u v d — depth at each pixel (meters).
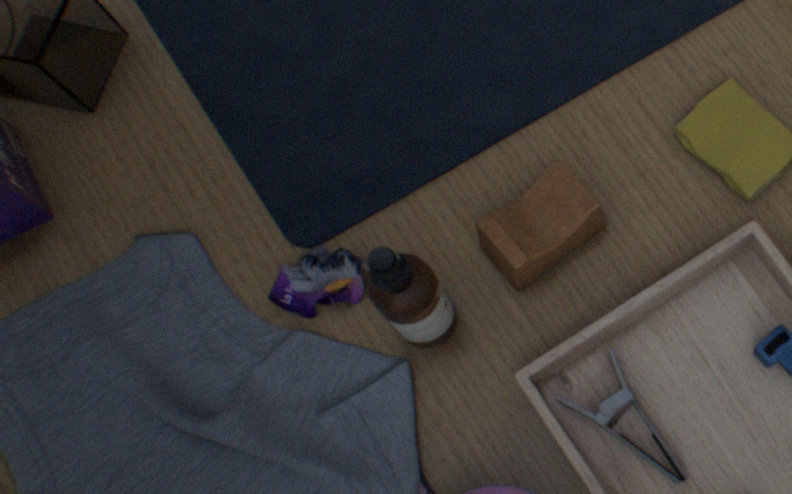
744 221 0.790
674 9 0.845
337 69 0.798
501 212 0.729
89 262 0.732
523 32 0.825
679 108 0.818
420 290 0.644
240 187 0.762
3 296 0.719
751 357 0.749
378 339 0.733
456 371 0.730
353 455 0.695
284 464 0.692
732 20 0.850
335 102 0.789
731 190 0.798
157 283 0.729
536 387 0.727
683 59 0.833
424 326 0.682
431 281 0.654
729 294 0.764
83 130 0.765
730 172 0.791
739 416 0.734
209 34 0.798
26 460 0.681
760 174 0.791
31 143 0.758
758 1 0.859
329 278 0.738
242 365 0.715
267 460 0.694
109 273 0.730
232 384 0.710
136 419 0.697
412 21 0.819
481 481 0.706
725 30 0.846
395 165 0.776
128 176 0.757
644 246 0.775
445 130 0.789
